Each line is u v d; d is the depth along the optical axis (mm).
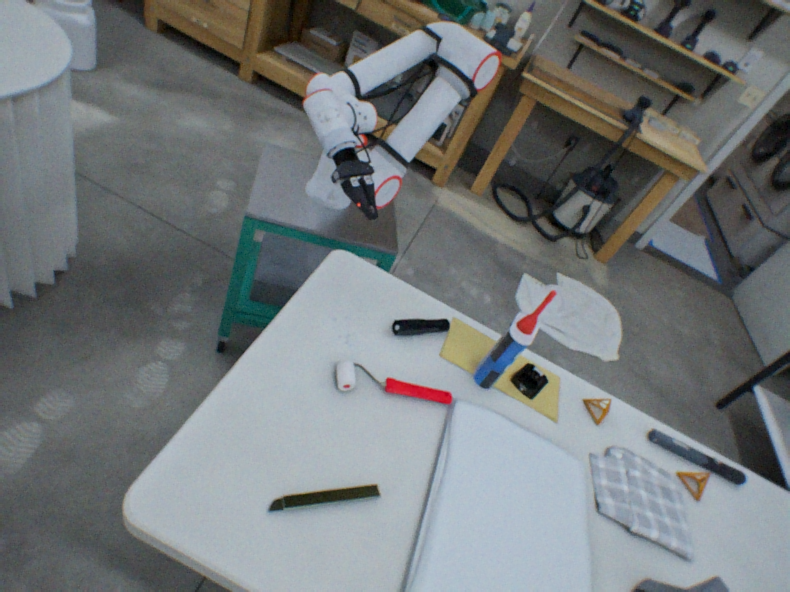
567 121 3512
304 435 856
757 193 4561
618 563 908
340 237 1460
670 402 2584
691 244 4318
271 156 1628
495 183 3704
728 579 974
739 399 2851
